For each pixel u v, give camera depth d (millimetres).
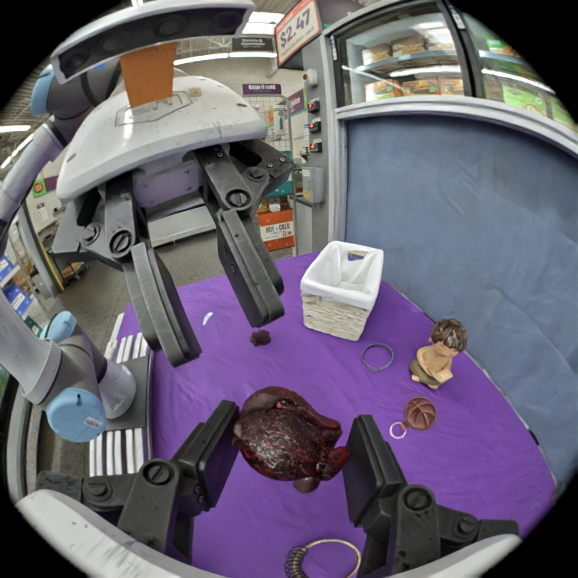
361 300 377
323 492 226
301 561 125
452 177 305
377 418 317
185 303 628
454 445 232
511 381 250
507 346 270
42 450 534
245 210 70
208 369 432
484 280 315
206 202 91
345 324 447
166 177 71
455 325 291
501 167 181
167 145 54
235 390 390
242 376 416
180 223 3395
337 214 727
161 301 53
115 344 441
